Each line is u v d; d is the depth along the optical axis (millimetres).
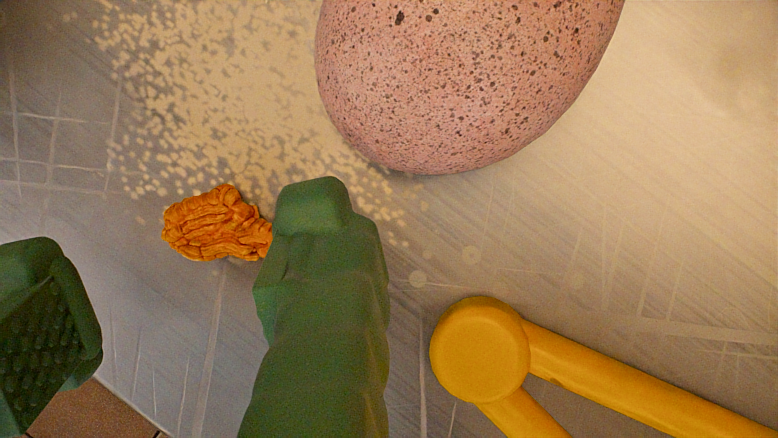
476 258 199
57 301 163
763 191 188
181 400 215
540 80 142
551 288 197
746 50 184
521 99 142
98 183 210
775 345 192
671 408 179
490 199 197
